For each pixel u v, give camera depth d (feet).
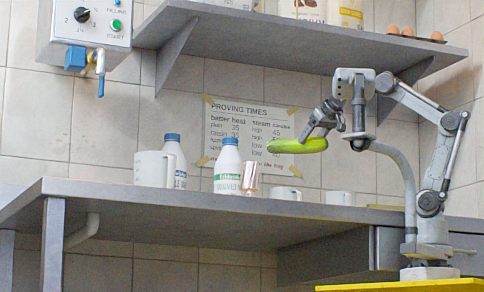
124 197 7.485
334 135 10.745
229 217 8.063
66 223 8.600
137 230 8.878
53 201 7.361
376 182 10.828
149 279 9.653
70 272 9.380
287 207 7.970
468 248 8.550
